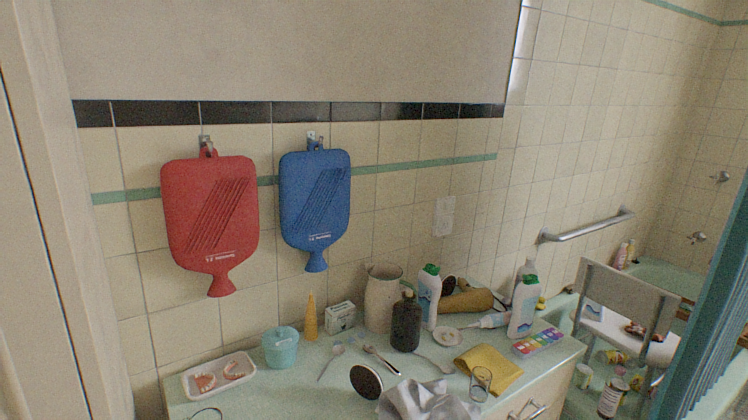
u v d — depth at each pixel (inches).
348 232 43.39
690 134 88.90
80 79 26.47
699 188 88.95
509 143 54.57
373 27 37.51
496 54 48.02
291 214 36.25
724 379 57.62
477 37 45.39
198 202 31.06
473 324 45.23
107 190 29.14
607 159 72.63
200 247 32.29
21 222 14.89
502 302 51.14
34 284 15.75
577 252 78.04
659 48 70.35
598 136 68.02
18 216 14.78
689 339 42.13
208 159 31.06
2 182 14.21
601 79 62.73
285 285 40.89
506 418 38.76
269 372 37.77
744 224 37.06
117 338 29.83
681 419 47.56
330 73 36.53
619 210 82.57
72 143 22.52
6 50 13.23
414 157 45.38
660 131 82.08
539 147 59.05
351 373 35.33
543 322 48.02
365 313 44.62
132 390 35.15
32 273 15.60
